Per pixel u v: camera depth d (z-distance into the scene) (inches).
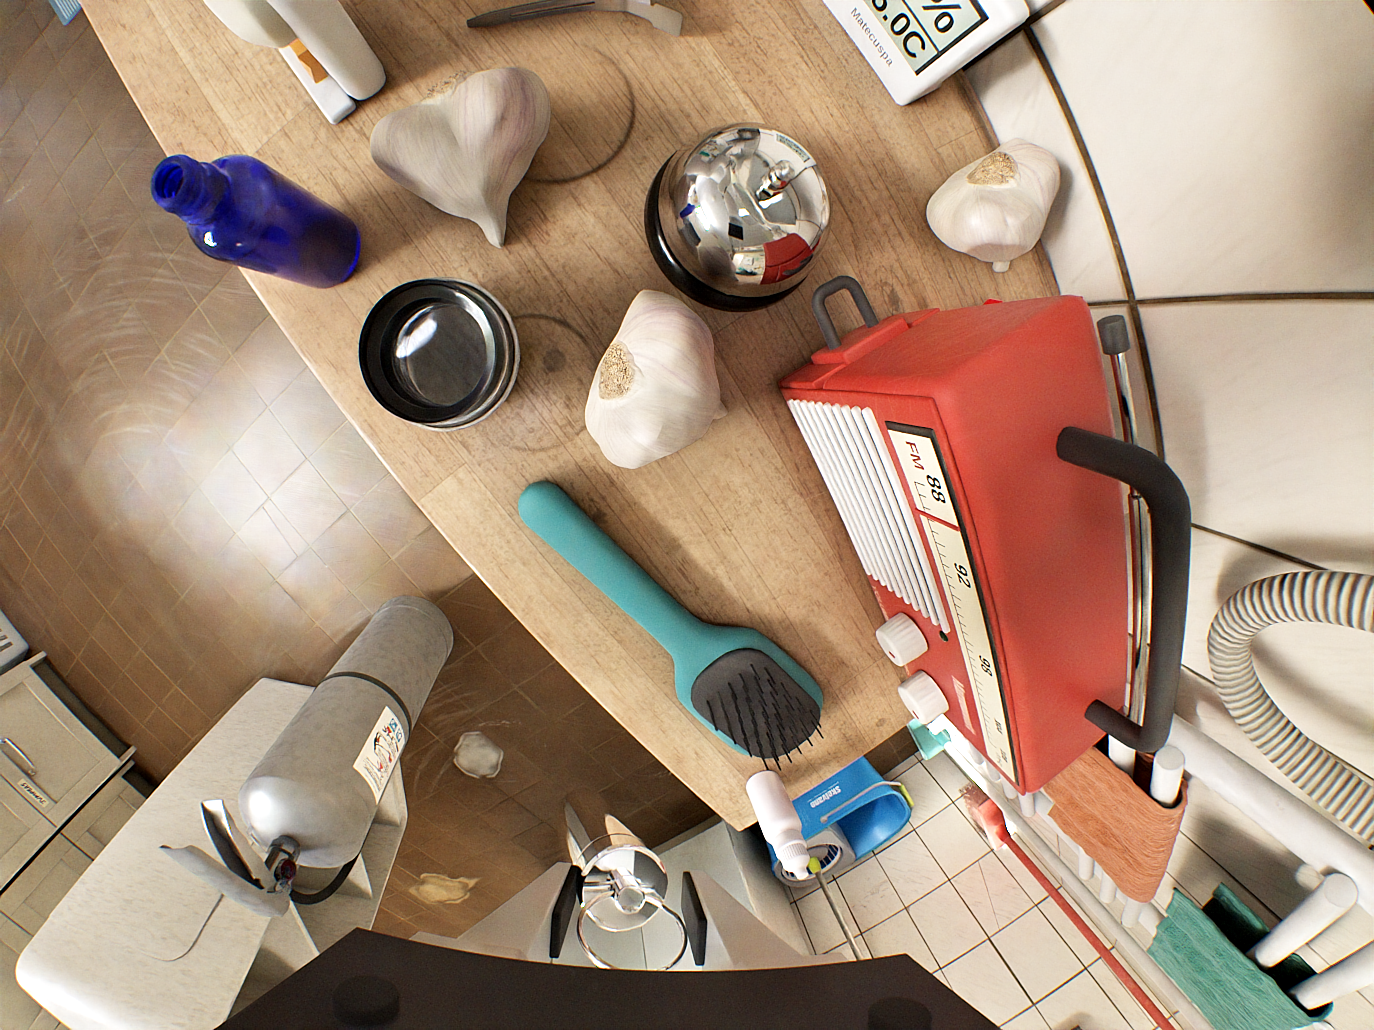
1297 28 2.02
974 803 39.13
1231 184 4.23
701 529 9.34
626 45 6.31
